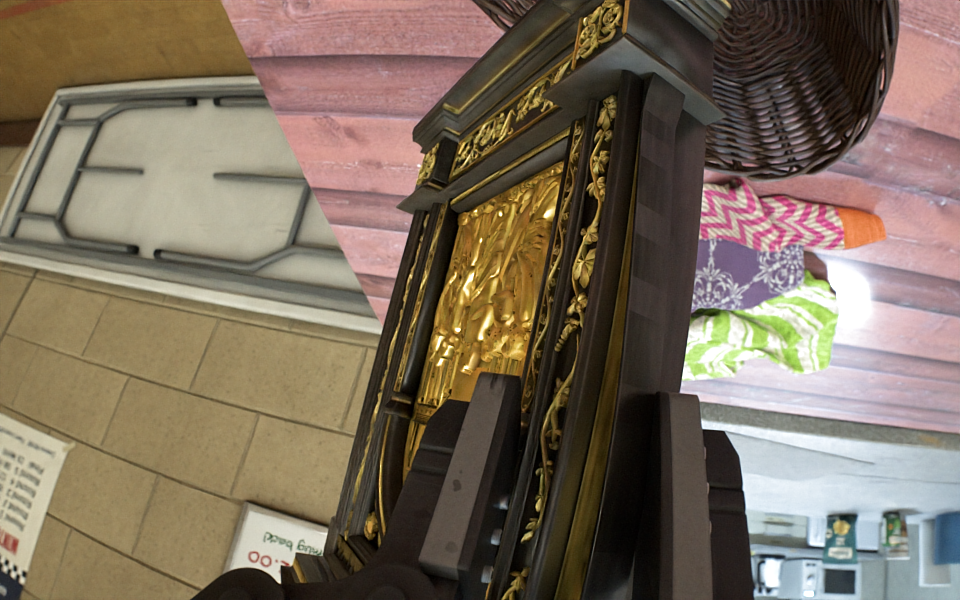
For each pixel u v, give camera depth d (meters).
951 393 0.596
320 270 1.341
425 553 0.062
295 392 1.245
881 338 0.526
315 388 1.246
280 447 1.181
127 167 1.564
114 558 1.069
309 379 1.259
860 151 0.323
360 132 0.444
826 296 0.466
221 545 1.076
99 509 1.132
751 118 0.294
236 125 1.531
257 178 1.430
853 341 0.548
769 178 0.276
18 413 1.285
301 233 1.381
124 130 1.620
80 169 1.576
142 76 1.653
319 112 0.431
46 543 1.091
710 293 0.463
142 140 1.588
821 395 0.699
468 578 0.061
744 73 0.297
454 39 0.339
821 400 0.714
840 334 0.542
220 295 1.346
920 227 0.363
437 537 0.064
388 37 0.348
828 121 0.252
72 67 1.650
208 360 1.310
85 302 1.451
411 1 0.318
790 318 0.510
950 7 0.208
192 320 1.375
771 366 0.654
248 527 1.081
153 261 1.408
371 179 0.501
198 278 1.392
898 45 0.244
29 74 1.712
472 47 0.342
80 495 1.152
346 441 1.175
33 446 1.226
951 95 0.255
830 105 0.251
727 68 0.297
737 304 0.461
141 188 1.525
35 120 1.993
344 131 0.447
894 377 0.598
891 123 0.293
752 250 0.439
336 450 1.167
